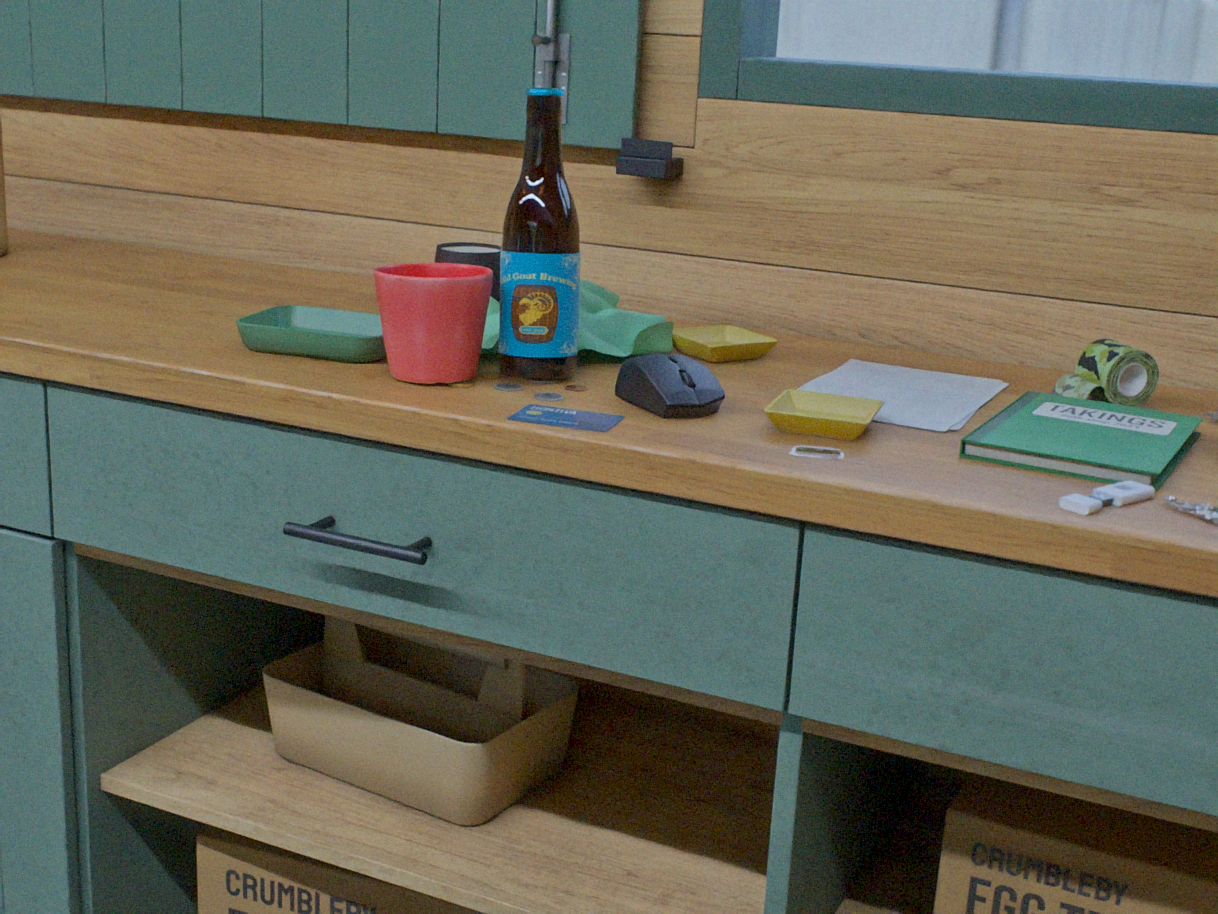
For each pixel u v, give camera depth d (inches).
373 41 71.68
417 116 71.57
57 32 79.64
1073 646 43.95
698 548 48.43
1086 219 61.01
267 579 56.37
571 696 65.51
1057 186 61.20
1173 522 43.24
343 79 72.85
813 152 65.18
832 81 64.20
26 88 81.38
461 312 53.47
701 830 62.77
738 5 65.19
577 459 49.14
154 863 69.16
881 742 48.09
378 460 53.00
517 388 54.39
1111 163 60.15
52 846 64.78
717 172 67.21
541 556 51.02
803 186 65.68
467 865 59.37
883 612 46.23
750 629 48.29
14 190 85.10
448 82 70.47
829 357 62.27
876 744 48.18
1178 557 41.74
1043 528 43.16
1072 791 45.77
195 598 68.72
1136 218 60.20
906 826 63.88
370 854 59.80
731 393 55.52
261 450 55.13
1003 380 59.72
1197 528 42.81
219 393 54.86
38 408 59.40
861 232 65.05
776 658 48.12
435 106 71.06
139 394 56.51
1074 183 60.92
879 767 60.42
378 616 55.54
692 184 67.83
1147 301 60.72
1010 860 50.83
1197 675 42.63
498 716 64.16
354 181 75.38
